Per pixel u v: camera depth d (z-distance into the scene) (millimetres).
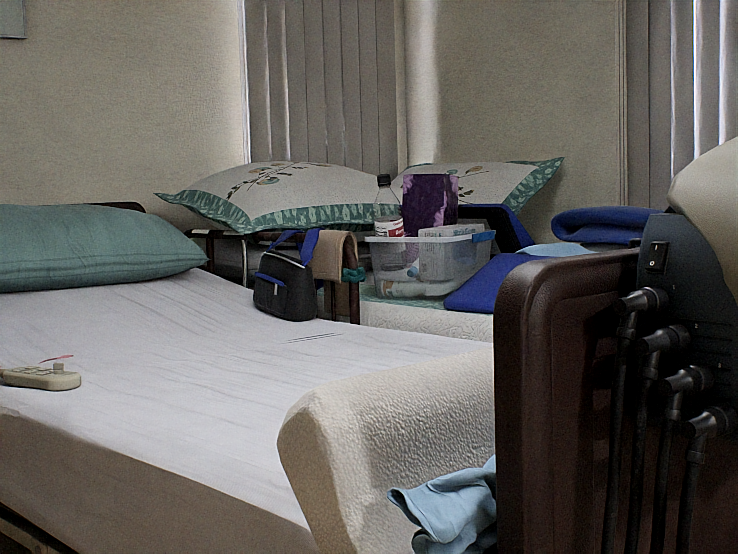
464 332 2221
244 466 1227
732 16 2741
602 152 3185
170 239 2642
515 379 832
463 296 2302
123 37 3151
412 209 2675
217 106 3368
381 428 978
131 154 3190
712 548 1029
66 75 3046
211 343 2131
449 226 2576
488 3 3500
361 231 2991
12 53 2944
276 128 3405
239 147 3429
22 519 1740
